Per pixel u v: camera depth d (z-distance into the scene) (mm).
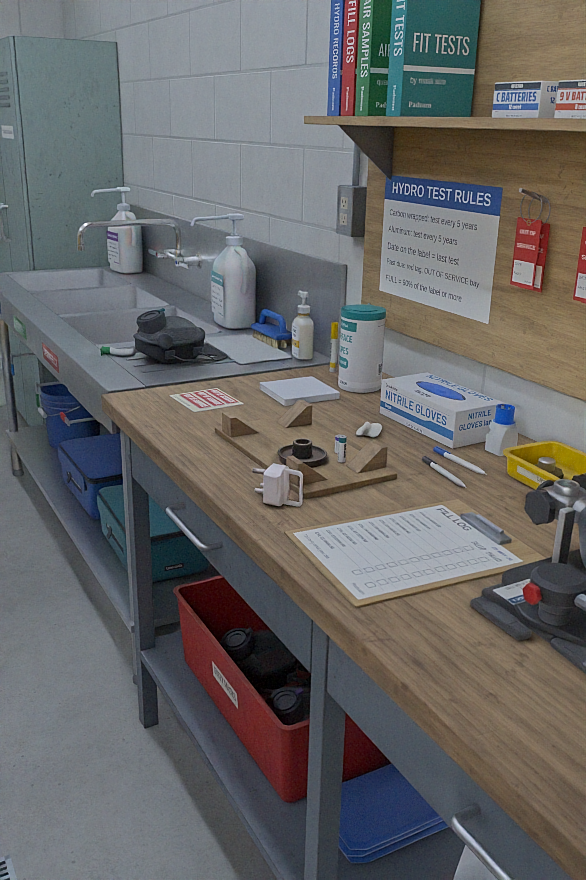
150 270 3512
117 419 1821
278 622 1332
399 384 1767
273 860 1521
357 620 1064
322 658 1212
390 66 1601
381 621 1063
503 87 1419
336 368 2150
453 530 1296
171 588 2460
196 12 2783
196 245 3036
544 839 775
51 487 3112
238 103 2617
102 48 3472
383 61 1668
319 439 1633
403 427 1743
